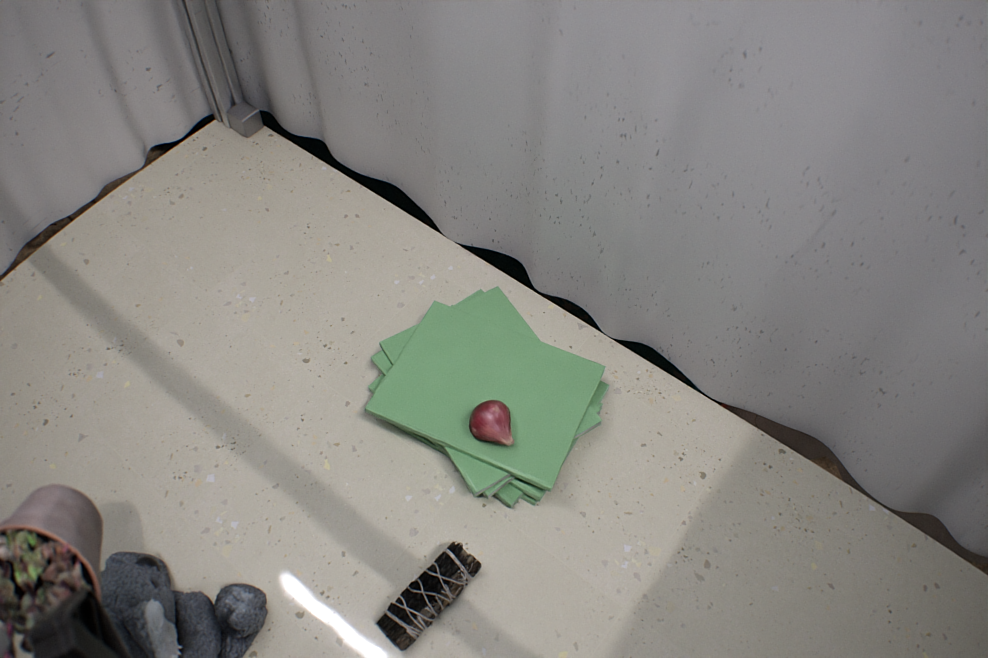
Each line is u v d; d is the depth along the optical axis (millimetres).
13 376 901
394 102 950
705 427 885
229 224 1051
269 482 833
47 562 417
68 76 931
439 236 1048
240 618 692
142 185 1093
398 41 853
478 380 851
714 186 705
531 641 744
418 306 977
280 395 897
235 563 780
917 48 483
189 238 1035
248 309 968
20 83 866
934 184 557
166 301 972
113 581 590
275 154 1135
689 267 802
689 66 617
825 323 730
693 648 743
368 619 752
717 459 862
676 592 775
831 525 819
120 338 938
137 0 947
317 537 799
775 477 851
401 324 960
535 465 793
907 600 769
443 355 870
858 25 501
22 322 948
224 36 1056
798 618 760
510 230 986
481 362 865
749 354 814
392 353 880
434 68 820
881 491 822
